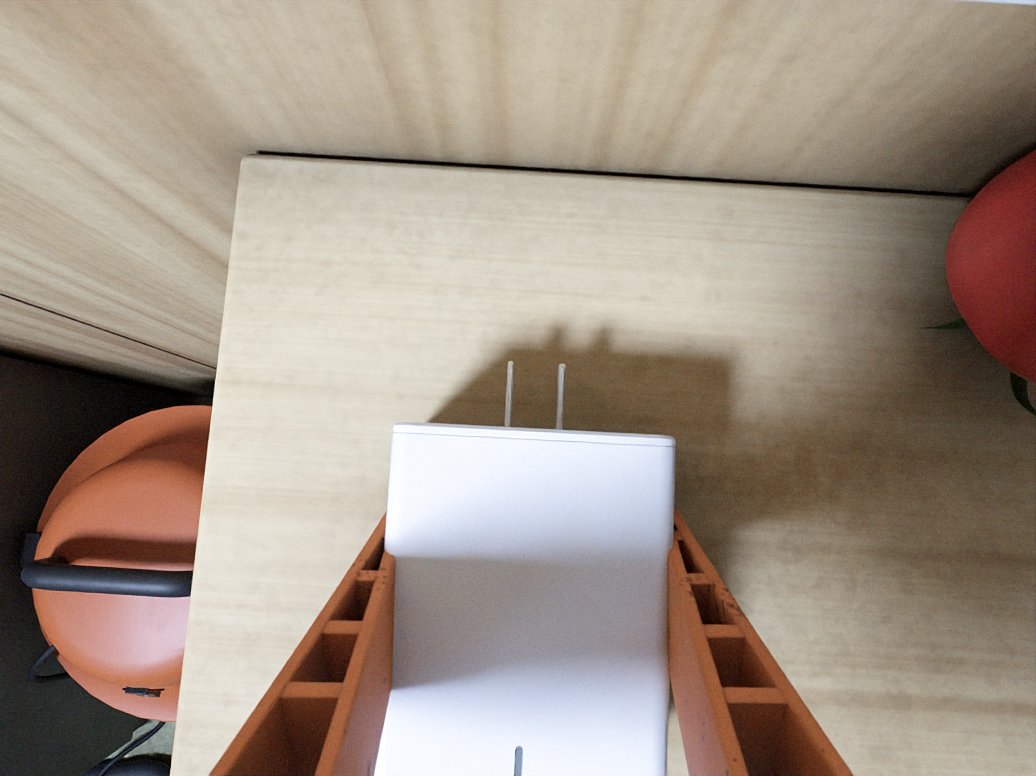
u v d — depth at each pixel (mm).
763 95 160
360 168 201
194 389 1003
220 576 187
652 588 150
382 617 138
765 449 191
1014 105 158
